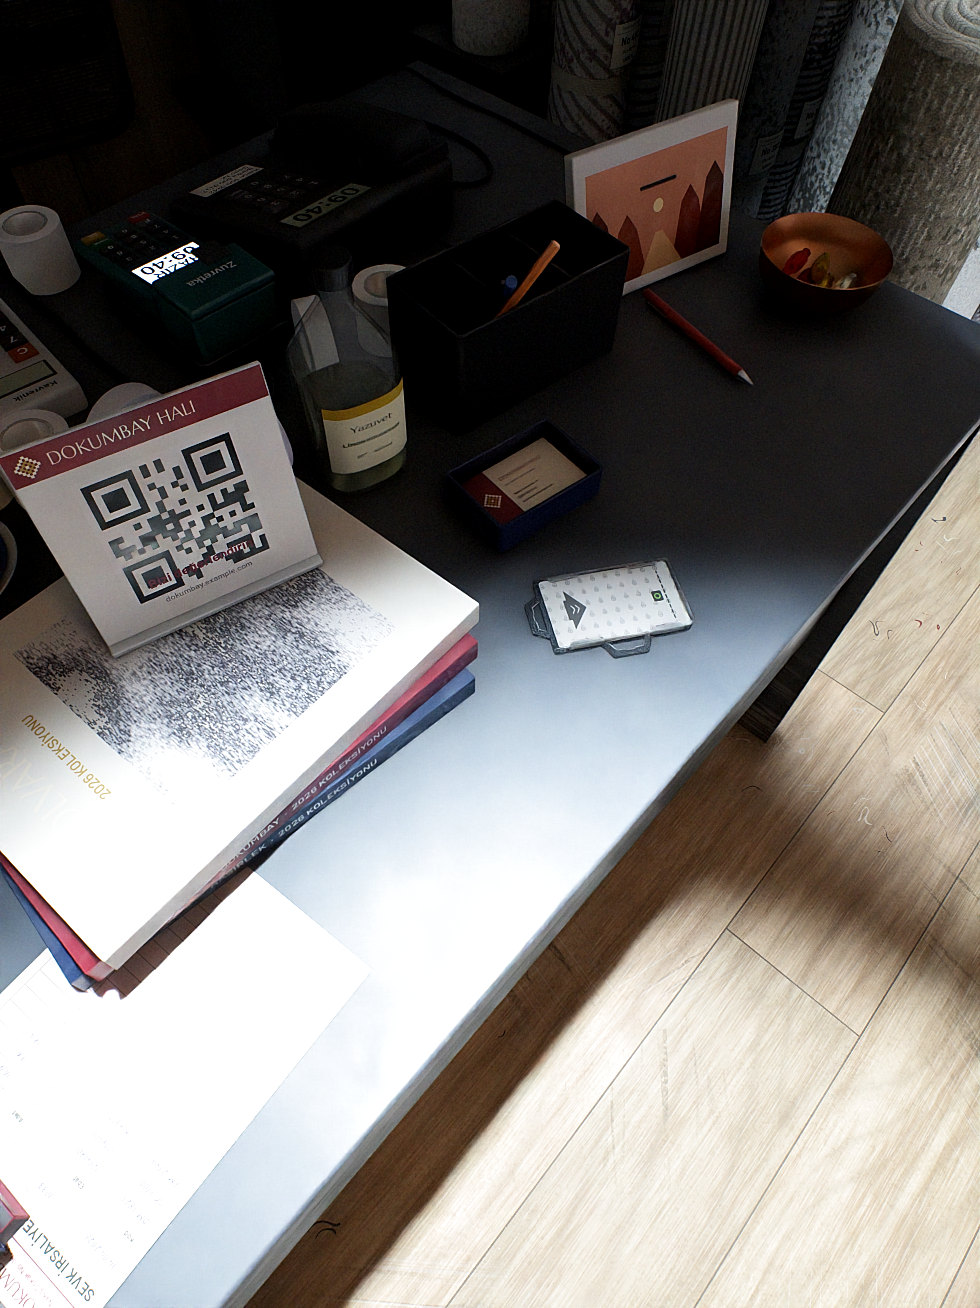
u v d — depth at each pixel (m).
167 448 0.446
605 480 0.663
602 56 1.340
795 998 1.178
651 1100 1.107
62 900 0.424
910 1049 1.146
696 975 1.191
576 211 0.705
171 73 1.858
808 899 1.252
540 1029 1.149
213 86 1.187
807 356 0.747
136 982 0.459
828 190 1.198
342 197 0.748
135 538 0.467
